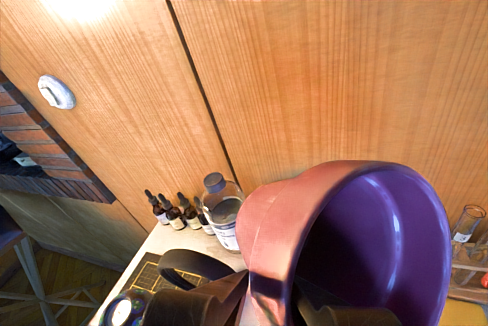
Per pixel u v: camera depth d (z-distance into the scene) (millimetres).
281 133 375
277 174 443
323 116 332
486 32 220
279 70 307
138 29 332
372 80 280
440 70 251
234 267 448
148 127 471
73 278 1539
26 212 1302
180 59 343
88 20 348
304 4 250
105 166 641
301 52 284
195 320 69
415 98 278
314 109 329
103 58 388
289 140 380
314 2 246
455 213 373
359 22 246
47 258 1737
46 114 558
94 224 1043
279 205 133
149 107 431
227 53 314
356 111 312
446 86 260
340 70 283
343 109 315
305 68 295
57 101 472
